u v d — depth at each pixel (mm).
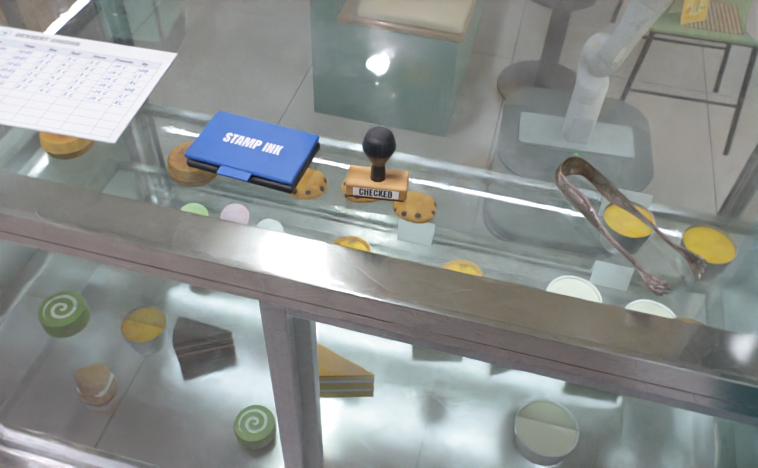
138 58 740
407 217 951
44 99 689
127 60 737
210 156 621
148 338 1021
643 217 599
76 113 676
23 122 664
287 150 630
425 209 956
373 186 603
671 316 1095
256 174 610
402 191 603
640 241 897
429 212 954
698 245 889
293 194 976
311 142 638
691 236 899
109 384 1227
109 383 1228
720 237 900
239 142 634
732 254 881
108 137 655
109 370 1232
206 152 624
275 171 611
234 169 614
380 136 571
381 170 598
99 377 1207
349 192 611
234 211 1211
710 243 892
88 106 684
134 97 696
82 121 669
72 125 664
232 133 643
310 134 646
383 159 579
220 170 612
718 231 907
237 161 618
